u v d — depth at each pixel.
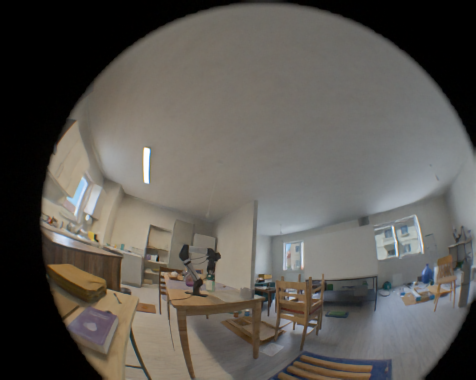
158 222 3.171
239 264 2.842
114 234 1.972
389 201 2.514
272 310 2.449
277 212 3.751
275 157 1.785
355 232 2.162
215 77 0.610
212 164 1.906
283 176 2.215
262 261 6.020
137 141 1.061
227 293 1.102
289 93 0.829
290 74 0.610
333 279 2.235
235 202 3.220
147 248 2.738
